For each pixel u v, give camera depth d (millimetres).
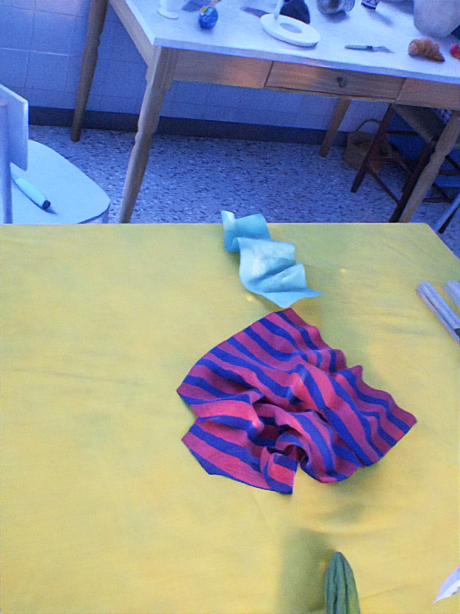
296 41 2239
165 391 990
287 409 1010
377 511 944
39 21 2693
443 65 2521
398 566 891
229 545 846
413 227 1513
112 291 1106
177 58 2115
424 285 1326
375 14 2729
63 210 1831
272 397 1014
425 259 1434
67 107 2963
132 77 2975
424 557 912
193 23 2148
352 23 2573
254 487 916
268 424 994
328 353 1109
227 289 1189
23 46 2734
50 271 1099
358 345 1180
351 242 1402
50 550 780
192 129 3239
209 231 1294
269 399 1010
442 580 895
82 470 863
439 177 3327
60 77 2867
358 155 3422
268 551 855
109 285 1114
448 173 3012
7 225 1149
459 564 920
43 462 856
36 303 1042
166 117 3153
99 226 1214
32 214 1784
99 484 856
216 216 2853
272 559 848
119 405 950
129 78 2973
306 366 1030
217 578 811
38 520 801
